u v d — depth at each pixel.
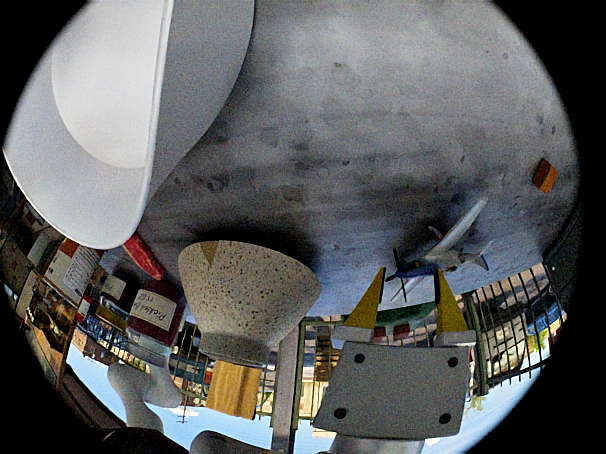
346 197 0.143
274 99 0.102
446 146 0.106
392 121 0.103
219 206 0.159
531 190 0.108
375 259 0.190
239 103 0.104
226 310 0.147
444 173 0.119
